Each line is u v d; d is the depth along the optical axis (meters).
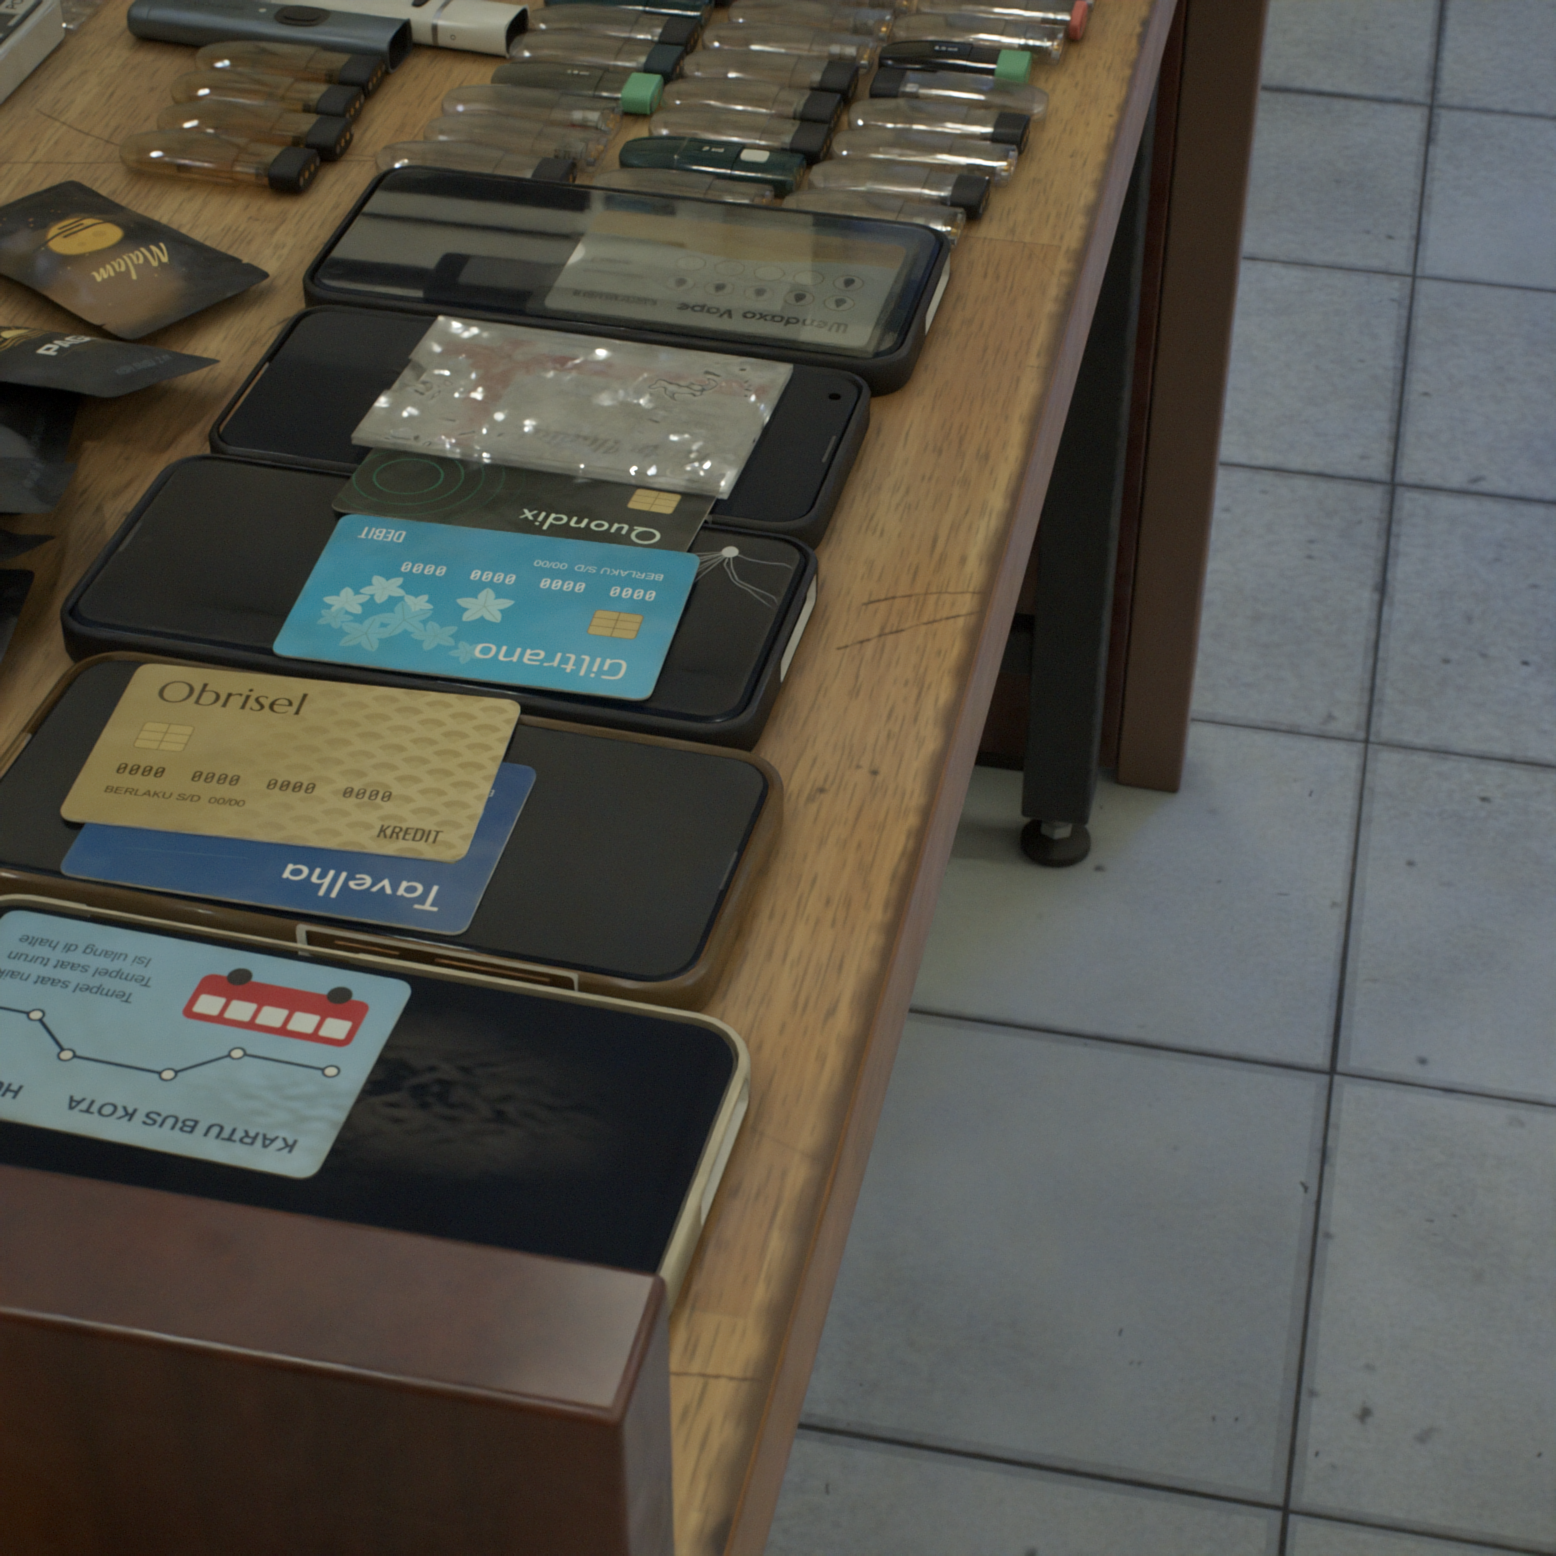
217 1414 0.379
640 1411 0.374
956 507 0.734
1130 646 1.783
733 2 0.960
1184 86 1.560
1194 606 1.756
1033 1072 1.653
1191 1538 1.410
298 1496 0.386
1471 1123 1.623
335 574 0.688
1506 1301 1.525
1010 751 1.849
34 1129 0.555
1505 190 2.454
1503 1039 1.674
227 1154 0.549
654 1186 0.544
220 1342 0.373
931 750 0.660
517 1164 0.548
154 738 0.642
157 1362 0.375
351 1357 0.371
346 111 0.883
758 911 0.618
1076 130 0.891
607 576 0.687
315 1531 0.390
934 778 0.652
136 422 0.763
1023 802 1.762
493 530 0.701
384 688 0.656
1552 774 1.859
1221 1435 1.458
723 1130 0.555
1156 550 1.738
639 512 0.710
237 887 0.605
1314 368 2.234
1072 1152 1.605
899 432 0.761
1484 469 2.128
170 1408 0.380
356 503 0.711
